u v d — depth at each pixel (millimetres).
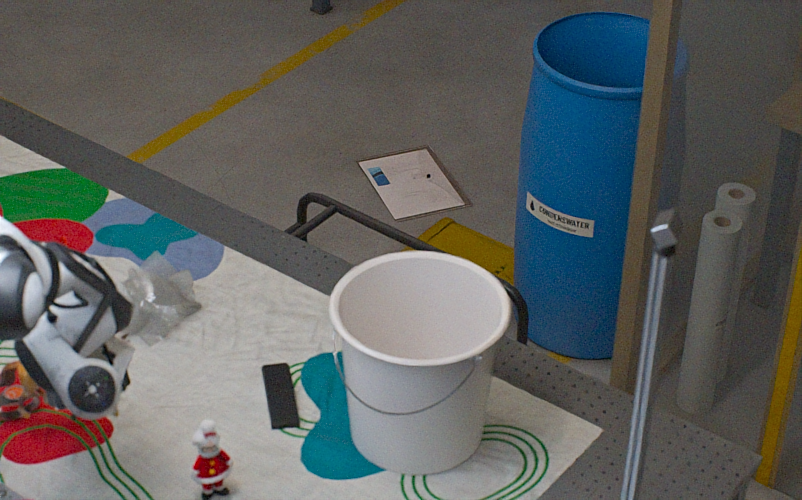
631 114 3997
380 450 2775
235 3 5886
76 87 5446
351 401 2775
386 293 2844
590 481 2785
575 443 2854
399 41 5693
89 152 3519
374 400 2706
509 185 5045
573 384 2973
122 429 2865
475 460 2820
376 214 4922
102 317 2484
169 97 5403
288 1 5900
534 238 4287
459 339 2880
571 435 2869
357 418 2777
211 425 2654
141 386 2952
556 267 4276
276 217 4904
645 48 4264
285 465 2804
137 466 2796
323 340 3056
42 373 2470
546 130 4102
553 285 4314
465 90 5456
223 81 5482
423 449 2749
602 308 4316
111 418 2886
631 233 3967
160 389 2946
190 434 2859
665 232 2175
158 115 5320
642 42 4258
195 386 2954
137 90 5435
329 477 2784
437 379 2648
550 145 4106
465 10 5865
